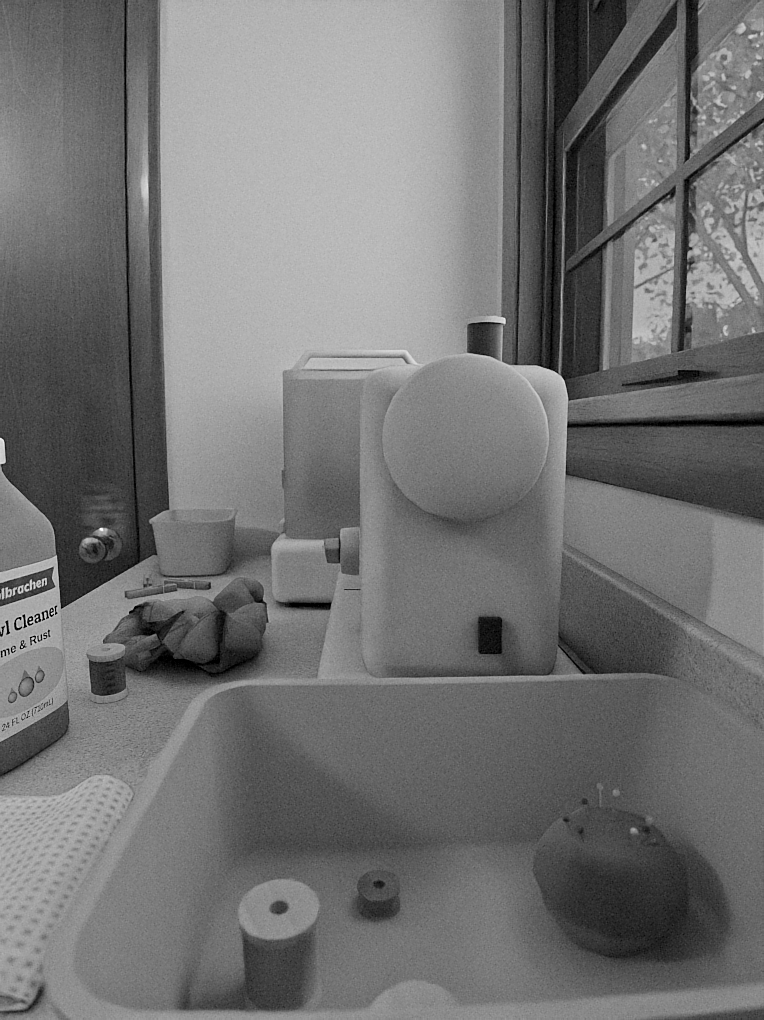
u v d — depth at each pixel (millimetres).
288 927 221
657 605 455
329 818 319
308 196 1075
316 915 227
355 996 235
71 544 1147
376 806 320
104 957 163
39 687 421
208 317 1099
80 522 1142
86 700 514
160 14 1028
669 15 556
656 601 465
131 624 591
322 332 1106
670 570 468
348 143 1064
